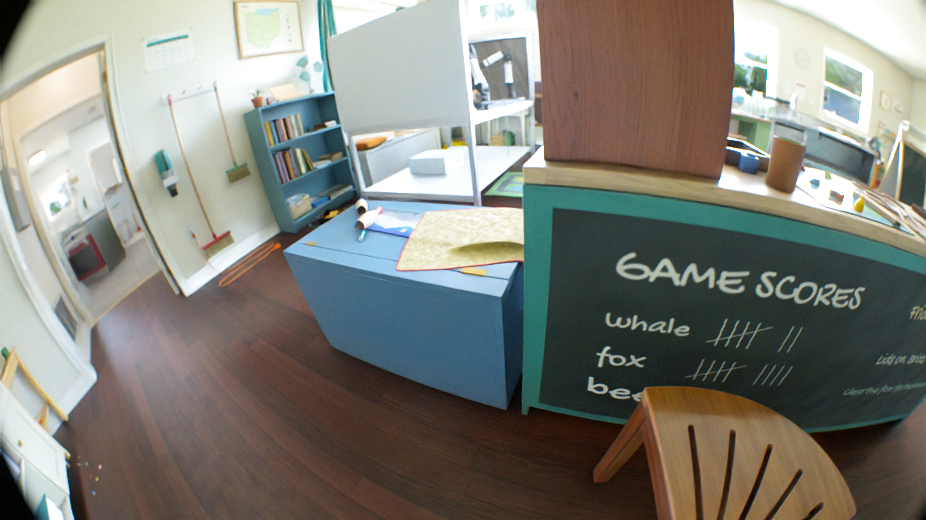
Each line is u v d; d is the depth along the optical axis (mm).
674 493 259
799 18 1585
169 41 971
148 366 956
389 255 802
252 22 1533
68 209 2057
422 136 3554
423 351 857
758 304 385
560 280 529
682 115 344
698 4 243
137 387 815
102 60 575
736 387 489
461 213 998
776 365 418
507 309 679
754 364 442
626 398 636
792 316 359
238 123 1777
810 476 176
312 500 600
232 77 1590
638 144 396
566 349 618
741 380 475
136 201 1249
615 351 569
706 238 380
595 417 725
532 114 2875
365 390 971
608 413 694
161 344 1119
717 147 341
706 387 524
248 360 1080
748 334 420
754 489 220
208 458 635
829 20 1199
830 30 1340
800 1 1273
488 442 786
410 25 1402
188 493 486
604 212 431
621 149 412
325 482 658
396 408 906
